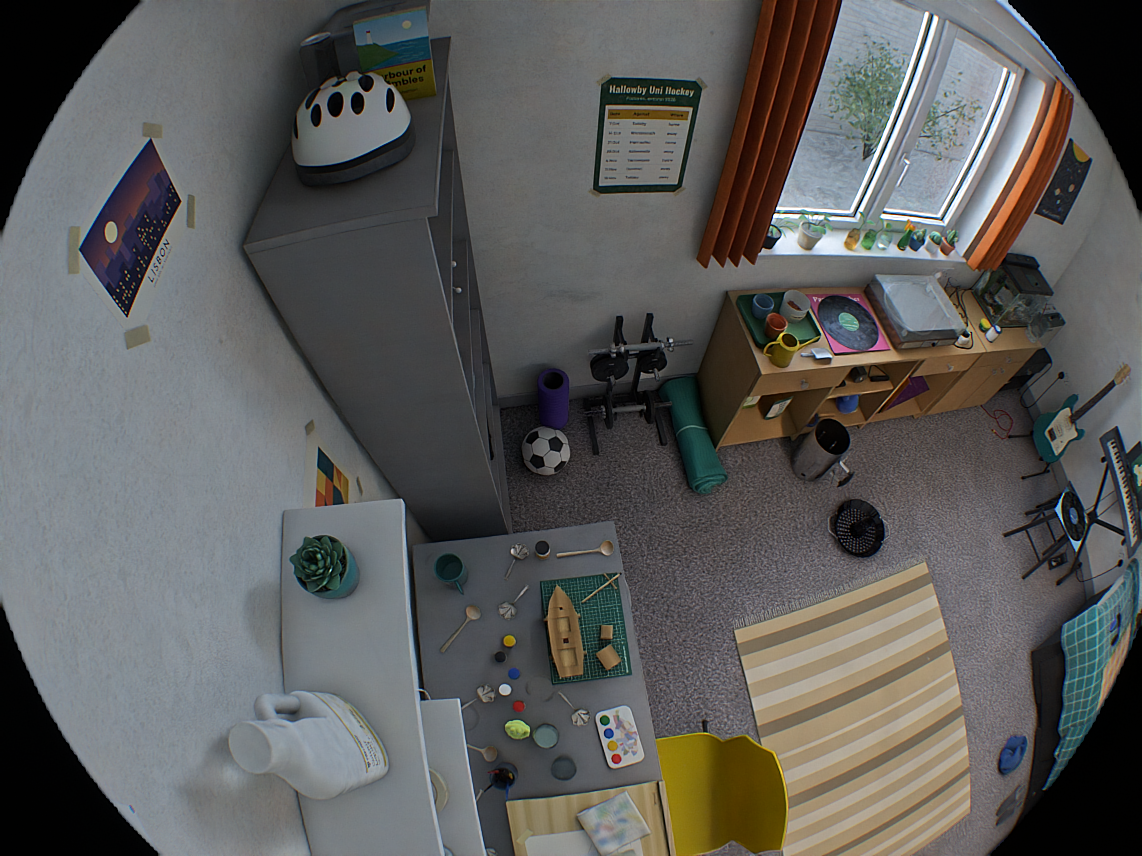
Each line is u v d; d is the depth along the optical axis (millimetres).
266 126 673
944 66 1191
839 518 2309
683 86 1244
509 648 1334
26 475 206
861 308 2022
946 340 1905
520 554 1469
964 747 1648
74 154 226
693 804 1331
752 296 1999
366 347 850
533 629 1363
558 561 1464
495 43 1066
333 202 642
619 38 1097
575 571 1451
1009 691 1765
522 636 1352
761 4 1002
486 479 1395
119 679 266
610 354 1991
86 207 274
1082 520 1765
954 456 2491
